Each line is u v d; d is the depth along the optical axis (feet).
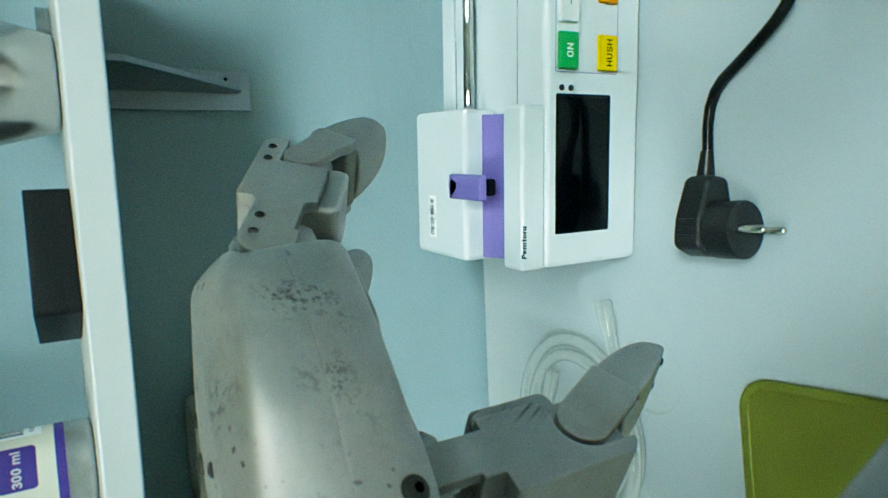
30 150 1.584
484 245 1.623
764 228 1.239
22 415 1.610
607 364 0.618
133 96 1.681
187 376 1.799
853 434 1.219
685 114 1.479
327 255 0.511
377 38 2.019
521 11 1.481
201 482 1.708
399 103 2.070
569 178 1.496
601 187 1.549
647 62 1.558
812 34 1.225
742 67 1.351
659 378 1.612
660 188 1.558
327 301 0.471
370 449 0.413
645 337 1.638
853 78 1.170
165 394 1.773
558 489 0.503
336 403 0.419
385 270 2.082
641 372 0.608
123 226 1.696
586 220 1.537
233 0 1.799
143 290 1.730
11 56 1.246
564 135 1.475
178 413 1.793
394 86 2.058
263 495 0.390
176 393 1.787
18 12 1.556
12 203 1.573
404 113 2.081
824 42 1.208
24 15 1.562
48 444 1.368
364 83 2.007
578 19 1.446
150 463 1.765
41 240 1.302
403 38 2.063
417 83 2.098
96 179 1.225
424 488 0.410
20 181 1.578
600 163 1.539
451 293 2.212
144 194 1.717
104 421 1.257
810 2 1.223
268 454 0.396
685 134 1.484
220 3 1.782
